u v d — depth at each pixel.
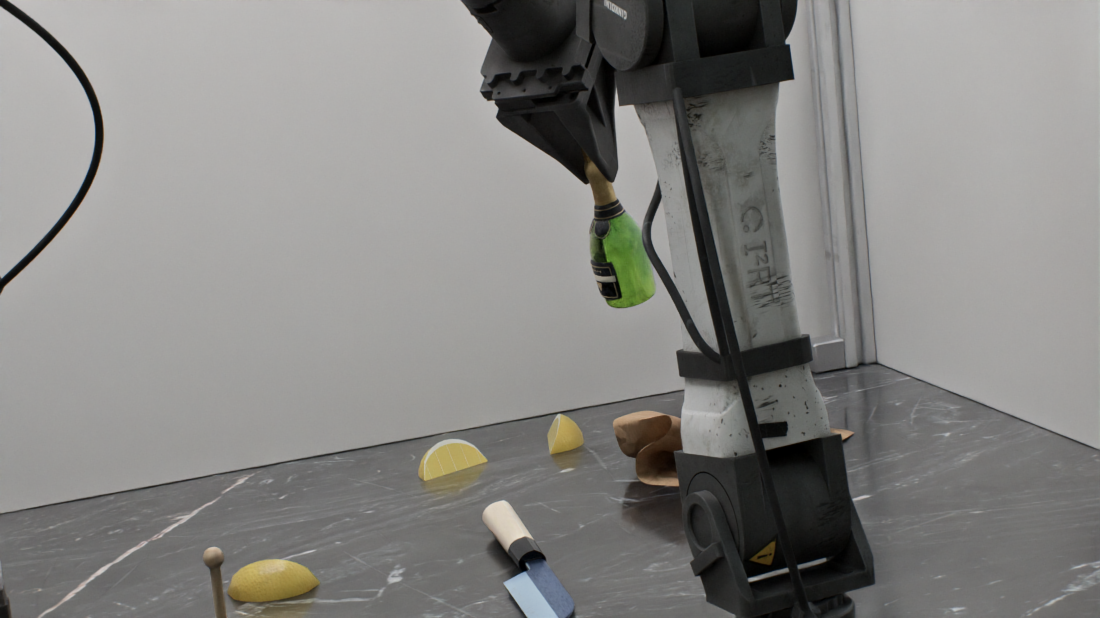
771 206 1.256
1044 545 1.648
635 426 1.919
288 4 2.037
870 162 2.171
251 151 2.046
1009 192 1.936
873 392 2.116
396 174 2.087
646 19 1.220
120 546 1.889
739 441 1.248
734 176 1.244
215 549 1.440
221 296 2.056
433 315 2.116
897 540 1.693
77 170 2.003
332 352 2.093
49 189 1.998
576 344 2.161
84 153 2.003
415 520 1.871
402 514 1.892
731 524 1.255
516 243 2.130
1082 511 1.714
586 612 1.610
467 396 2.136
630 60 1.241
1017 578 1.586
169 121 2.021
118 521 1.962
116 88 2.003
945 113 2.020
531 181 2.126
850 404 2.083
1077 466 1.826
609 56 1.261
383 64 2.070
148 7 2.002
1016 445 1.901
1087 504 1.729
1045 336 1.916
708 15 1.236
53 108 1.990
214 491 2.023
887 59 2.107
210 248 2.047
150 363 2.045
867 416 2.037
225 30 2.024
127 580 1.796
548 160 2.128
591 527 1.802
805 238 2.215
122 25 1.997
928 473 1.849
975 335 2.029
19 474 2.025
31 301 2.007
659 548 1.733
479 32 2.092
